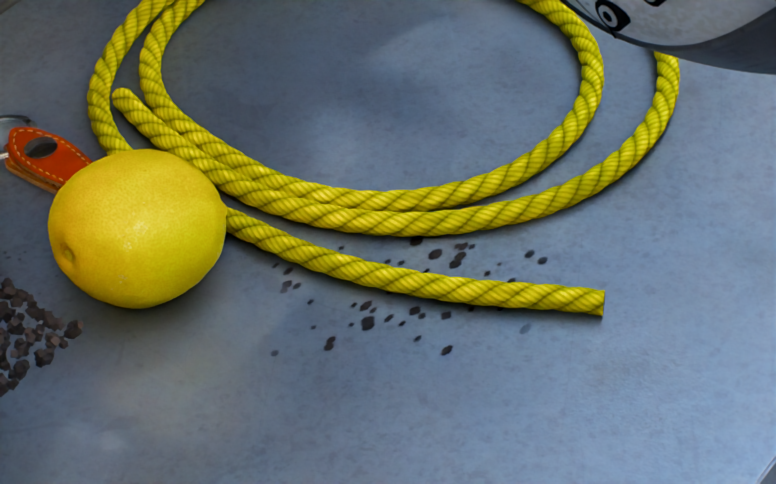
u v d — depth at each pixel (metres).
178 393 0.707
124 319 0.739
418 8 0.888
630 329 0.720
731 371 0.701
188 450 0.685
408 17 0.883
